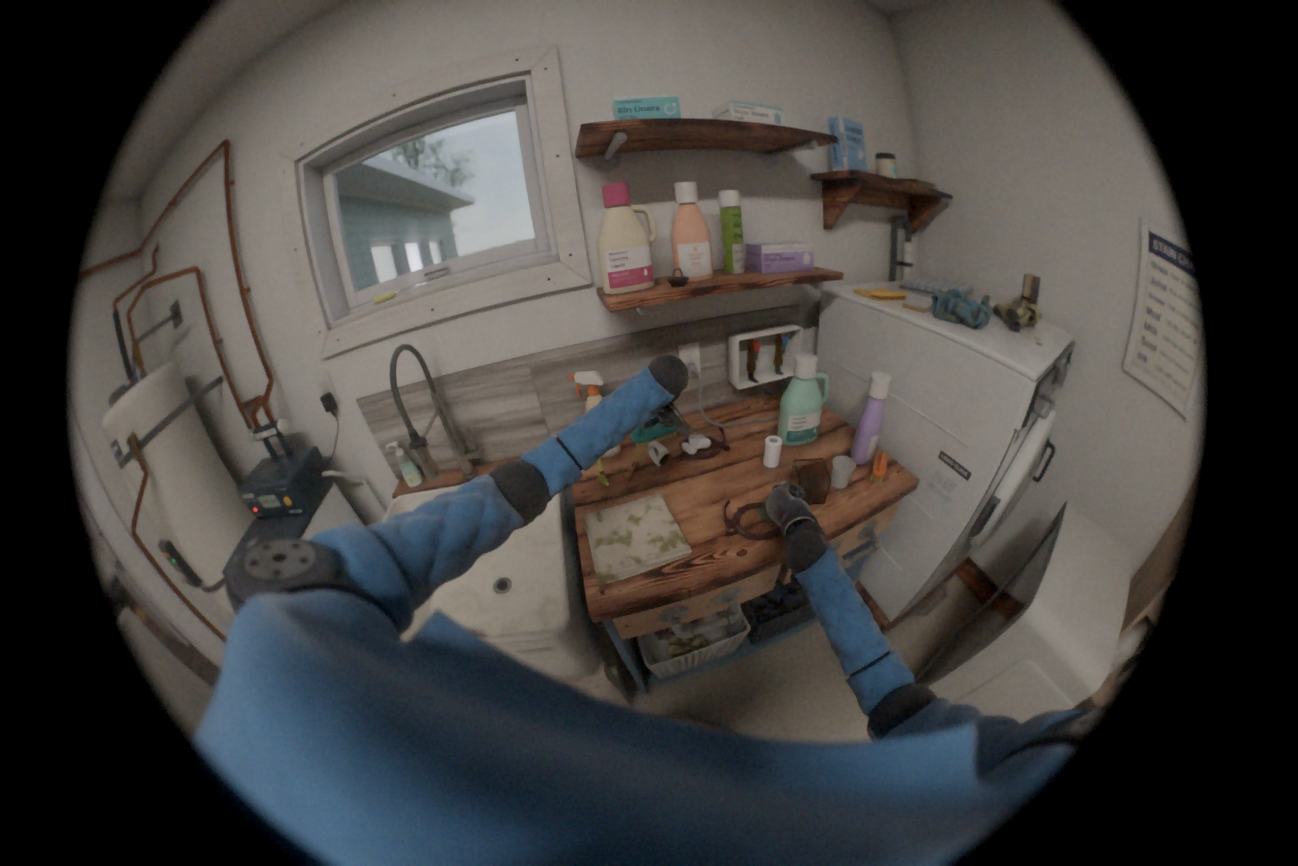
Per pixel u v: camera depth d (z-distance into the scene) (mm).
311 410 814
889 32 612
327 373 785
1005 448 423
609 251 716
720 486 807
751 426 1012
